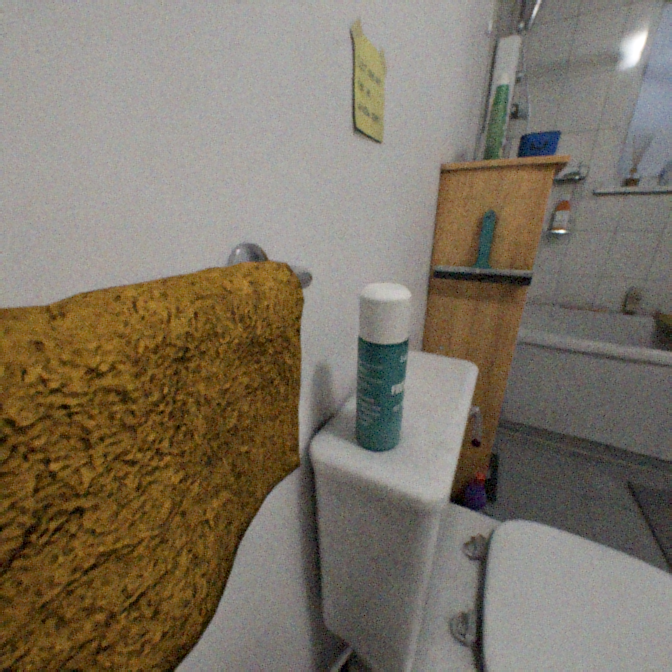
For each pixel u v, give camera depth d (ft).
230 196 0.789
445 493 1.079
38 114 0.458
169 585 0.421
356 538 1.307
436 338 3.247
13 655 0.312
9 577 0.300
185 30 0.622
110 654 0.369
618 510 3.946
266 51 0.812
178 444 0.442
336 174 1.220
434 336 3.250
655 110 5.269
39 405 0.299
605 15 4.847
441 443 1.290
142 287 0.421
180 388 0.436
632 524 3.765
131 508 0.384
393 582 1.291
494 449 4.987
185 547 0.454
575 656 1.504
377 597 1.379
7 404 0.276
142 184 0.601
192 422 0.463
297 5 0.881
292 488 1.339
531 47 5.343
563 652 1.518
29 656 0.320
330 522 1.354
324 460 1.225
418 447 1.267
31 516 0.304
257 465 0.649
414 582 1.244
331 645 2.265
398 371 1.120
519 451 4.945
